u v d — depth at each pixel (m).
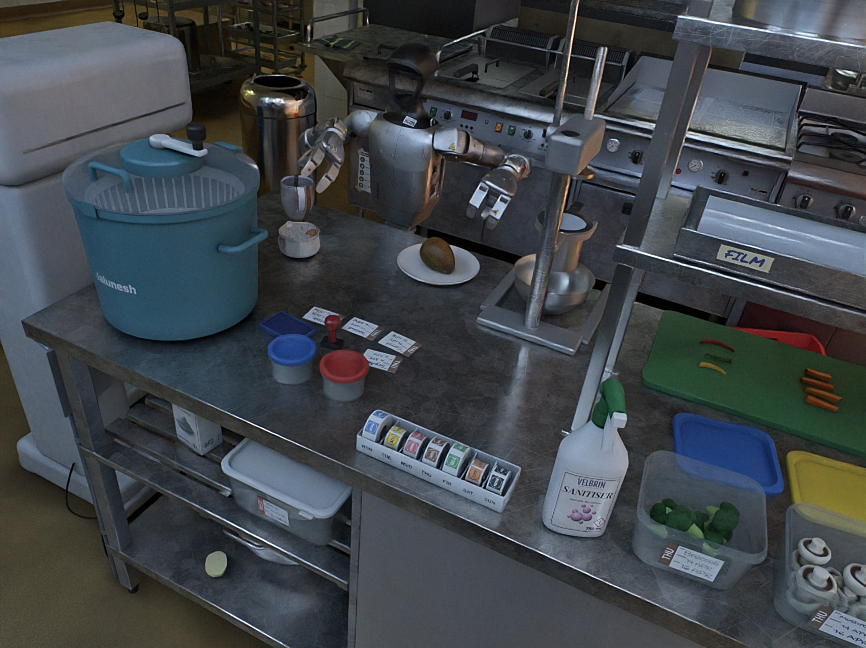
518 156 1.766
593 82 1.246
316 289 1.505
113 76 1.556
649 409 1.263
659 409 1.266
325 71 4.691
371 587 1.271
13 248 1.540
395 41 3.653
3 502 2.041
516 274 1.479
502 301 1.534
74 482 1.984
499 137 3.066
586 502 0.956
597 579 0.946
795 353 1.438
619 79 3.303
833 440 1.214
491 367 1.326
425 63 1.707
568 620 1.063
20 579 1.839
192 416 1.474
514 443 1.155
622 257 0.989
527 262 1.556
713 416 1.263
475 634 1.194
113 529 1.666
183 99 1.769
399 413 1.191
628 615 0.997
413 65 1.685
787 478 1.144
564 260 1.414
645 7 5.538
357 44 3.502
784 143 2.770
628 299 1.266
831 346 2.847
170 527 1.784
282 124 3.086
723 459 1.165
